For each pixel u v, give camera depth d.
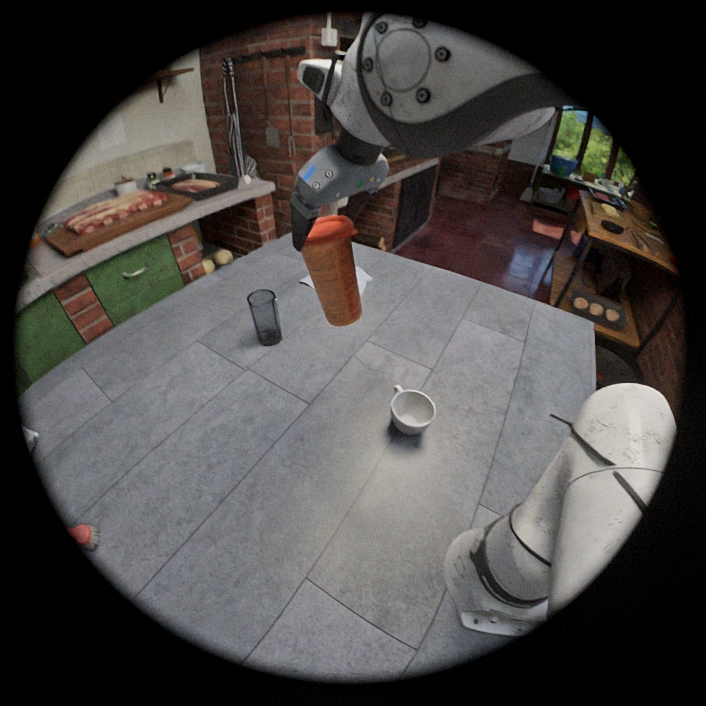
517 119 0.155
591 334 0.894
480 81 0.113
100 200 1.263
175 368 0.737
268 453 0.583
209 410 0.651
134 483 0.519
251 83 1.285
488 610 0.335
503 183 4.892
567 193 4.428
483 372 0.761
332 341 0.830
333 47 1.155
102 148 1.161
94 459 0.544
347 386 0.714
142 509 0.485
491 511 0.509
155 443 0.584
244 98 1.356
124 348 0.783
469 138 0.140
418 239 3.154
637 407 0.220
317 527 0.487
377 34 0.119
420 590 0.419
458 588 0.398
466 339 0.854
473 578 0.367
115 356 0.759
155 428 0.609
